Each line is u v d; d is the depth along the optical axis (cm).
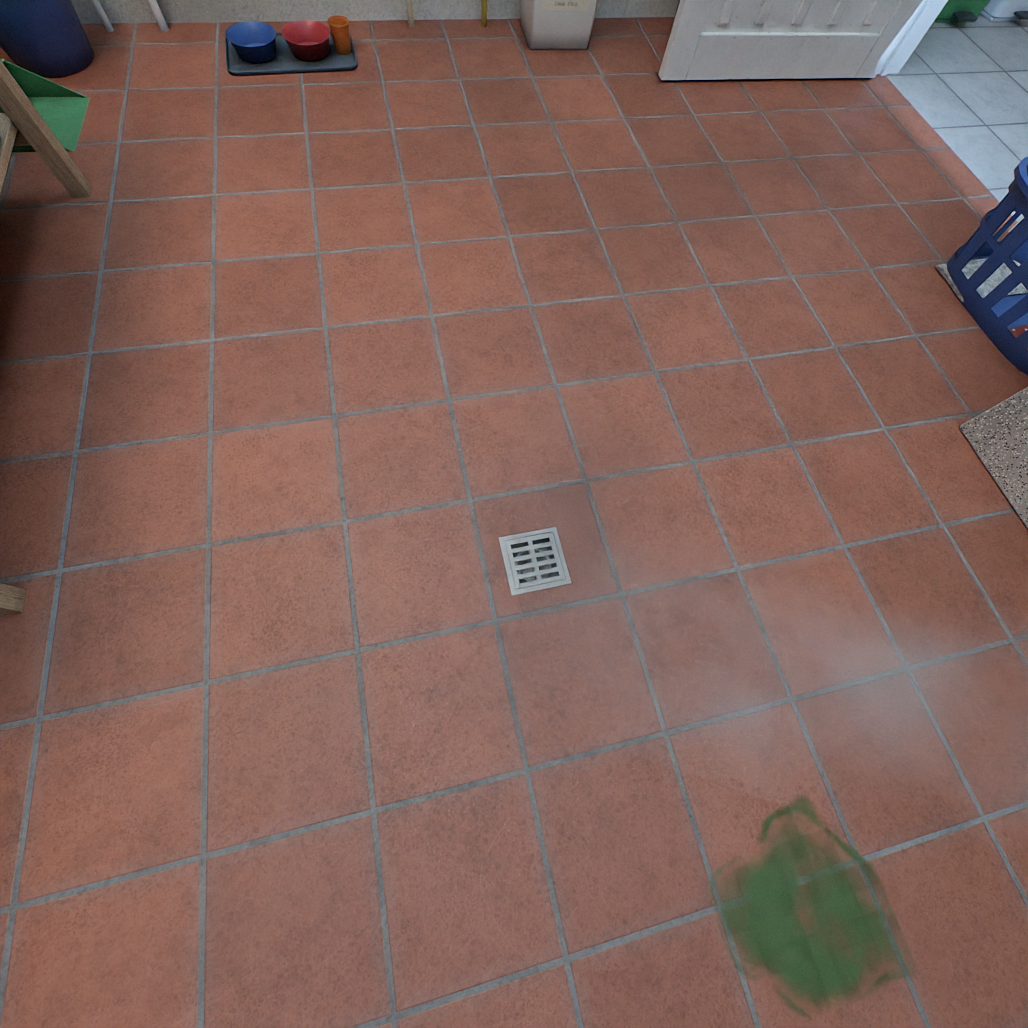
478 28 167.1
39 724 74.5
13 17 124.3
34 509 87.9
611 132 148.8
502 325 114.2
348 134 138.2
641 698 83.0
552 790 76.4
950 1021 68.8
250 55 145.0
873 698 86.2
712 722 82.4
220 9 153.5
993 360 122.4
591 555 92.8
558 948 68.6
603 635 86.8
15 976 63.1
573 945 68.9
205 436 96.4
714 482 101.5
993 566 98.7
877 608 93.1
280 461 95.5
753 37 154.9
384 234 123.2
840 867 75.3
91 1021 62.0
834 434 109.0
